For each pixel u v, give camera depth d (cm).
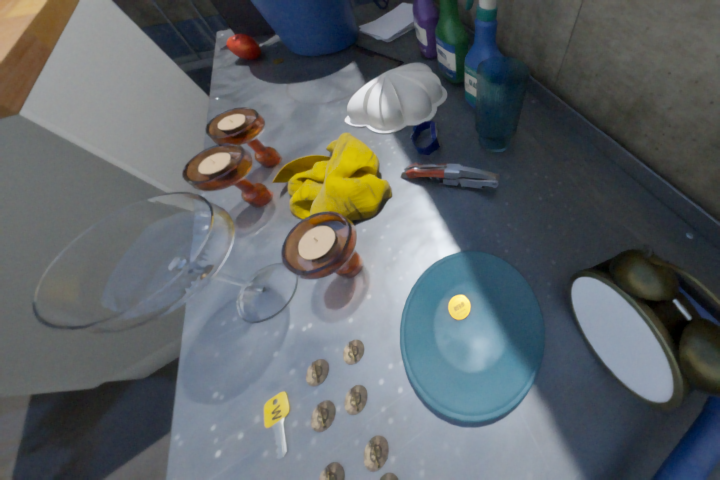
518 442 23.7
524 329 28.3
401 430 24.1
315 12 59.3
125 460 73.5
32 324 54.0
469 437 23.9
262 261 34.0
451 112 53.5
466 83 50.9
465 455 23.2
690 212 36.6
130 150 50.7
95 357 68.5
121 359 74.2
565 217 38.2
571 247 35.3
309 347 28.1
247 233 36.5
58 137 39.4
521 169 44.0
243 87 58.9
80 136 42.5
